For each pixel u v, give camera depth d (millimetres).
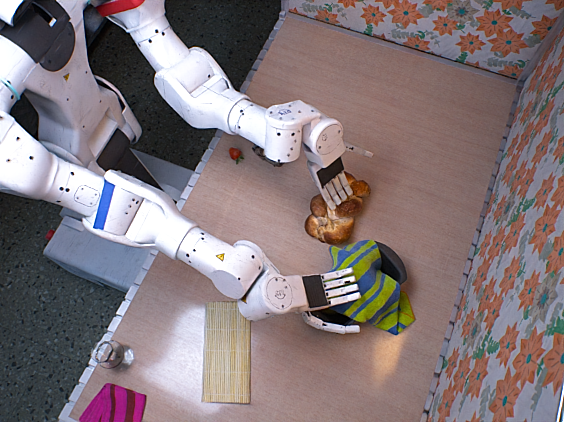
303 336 1206
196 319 1231
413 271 1263
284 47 1567
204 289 1261
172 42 1050
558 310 671
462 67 1515
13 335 2013
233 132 1078
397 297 1177
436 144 1409
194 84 1062
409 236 1301
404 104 1467
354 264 1141
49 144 1080
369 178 1373
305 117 955
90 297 2067
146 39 1030
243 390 1149
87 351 1979
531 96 1309
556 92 1087
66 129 1071
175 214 980
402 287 1247
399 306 1226
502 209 1164
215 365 1178
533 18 1292
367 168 1385
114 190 932
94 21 2412
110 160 1253
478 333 986
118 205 937
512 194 1127
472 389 896
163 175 1858
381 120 1447
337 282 1111
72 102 1000
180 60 1058
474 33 1409
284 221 1329
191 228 967
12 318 2042
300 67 1533
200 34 2618
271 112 953
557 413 534
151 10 998
